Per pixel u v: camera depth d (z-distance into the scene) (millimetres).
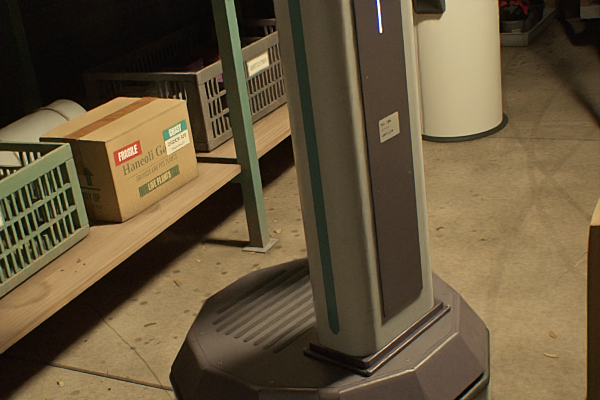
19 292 1821
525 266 2108
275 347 1460
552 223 2291
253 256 2374
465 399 1388
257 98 2613
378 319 1354
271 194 2751
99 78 2531
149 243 2551
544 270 2078
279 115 2658
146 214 2103
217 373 1419
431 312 1456
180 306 2180
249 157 2299
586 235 2204
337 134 1224
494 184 2570
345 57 1188
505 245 2219
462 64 2826
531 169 2629
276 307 1580
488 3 2786
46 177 1893
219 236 2523
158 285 2301
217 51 2825
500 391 1687
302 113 1243
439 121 2922
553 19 4220
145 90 2538
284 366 1405
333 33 1170
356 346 1359
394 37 1252
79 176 2088
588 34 3889
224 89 2477
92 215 2114
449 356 1397
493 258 2167
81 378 1948
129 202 2078
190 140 2240
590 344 1255
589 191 2433
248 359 1439
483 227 2328
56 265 1915
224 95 2648
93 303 2263
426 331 1437
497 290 2027
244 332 1515
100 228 2066
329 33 1169
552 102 3144
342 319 1351
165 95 2437
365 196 1274
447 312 1477
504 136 2910
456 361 1401
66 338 2119
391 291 1362
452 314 1474
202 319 1580
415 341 1415
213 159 2408
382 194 1299
